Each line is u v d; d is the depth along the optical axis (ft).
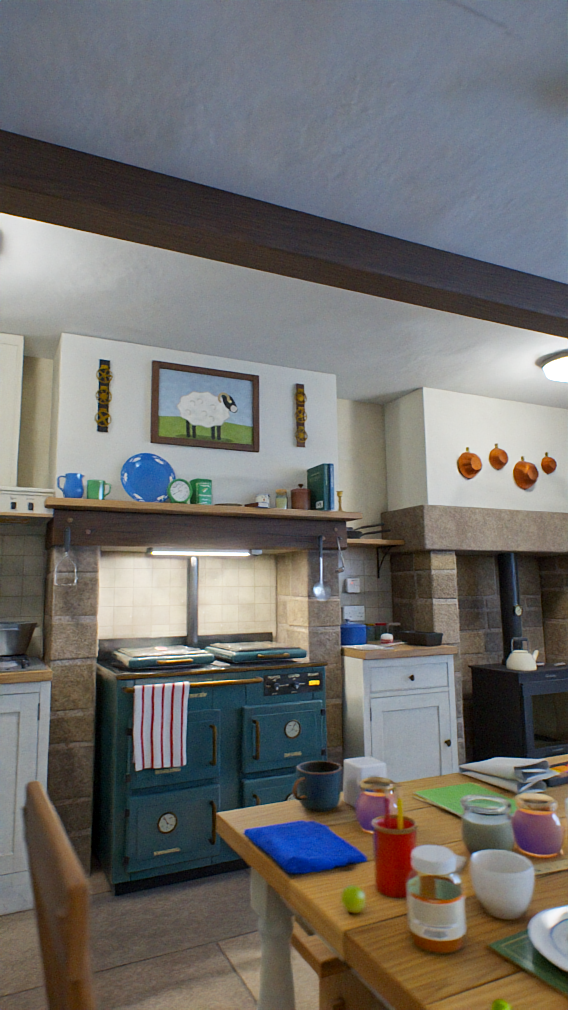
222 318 9.458
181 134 5.641
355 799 4.560
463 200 6.640
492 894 2.994
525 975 2.575
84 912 2.108
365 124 5.540
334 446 11.728
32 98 5.215
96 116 5.420
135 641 10.864
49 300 8.818
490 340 10.412
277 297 8.803
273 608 12.168
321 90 5.159
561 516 13.774
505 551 12.998
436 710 11.218
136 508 9.484
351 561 13.048
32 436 10.735
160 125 5.529
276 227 6.640
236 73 4.978
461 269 7.697
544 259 7.861
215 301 8.900
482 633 14.190
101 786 9.344
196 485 10.136
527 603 14.860
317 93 5.190
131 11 4.436
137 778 8.519
